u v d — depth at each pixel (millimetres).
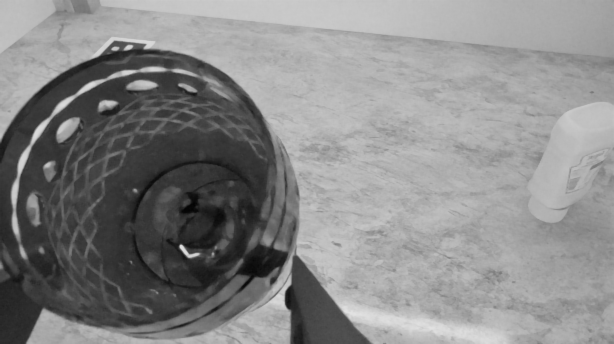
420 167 620
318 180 602
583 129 452
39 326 457
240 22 911
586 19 786
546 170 508
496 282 495
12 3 833
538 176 518
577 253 522
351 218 557
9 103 718
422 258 516
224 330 455
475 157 635
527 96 737
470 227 548
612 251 524
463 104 721
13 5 836
